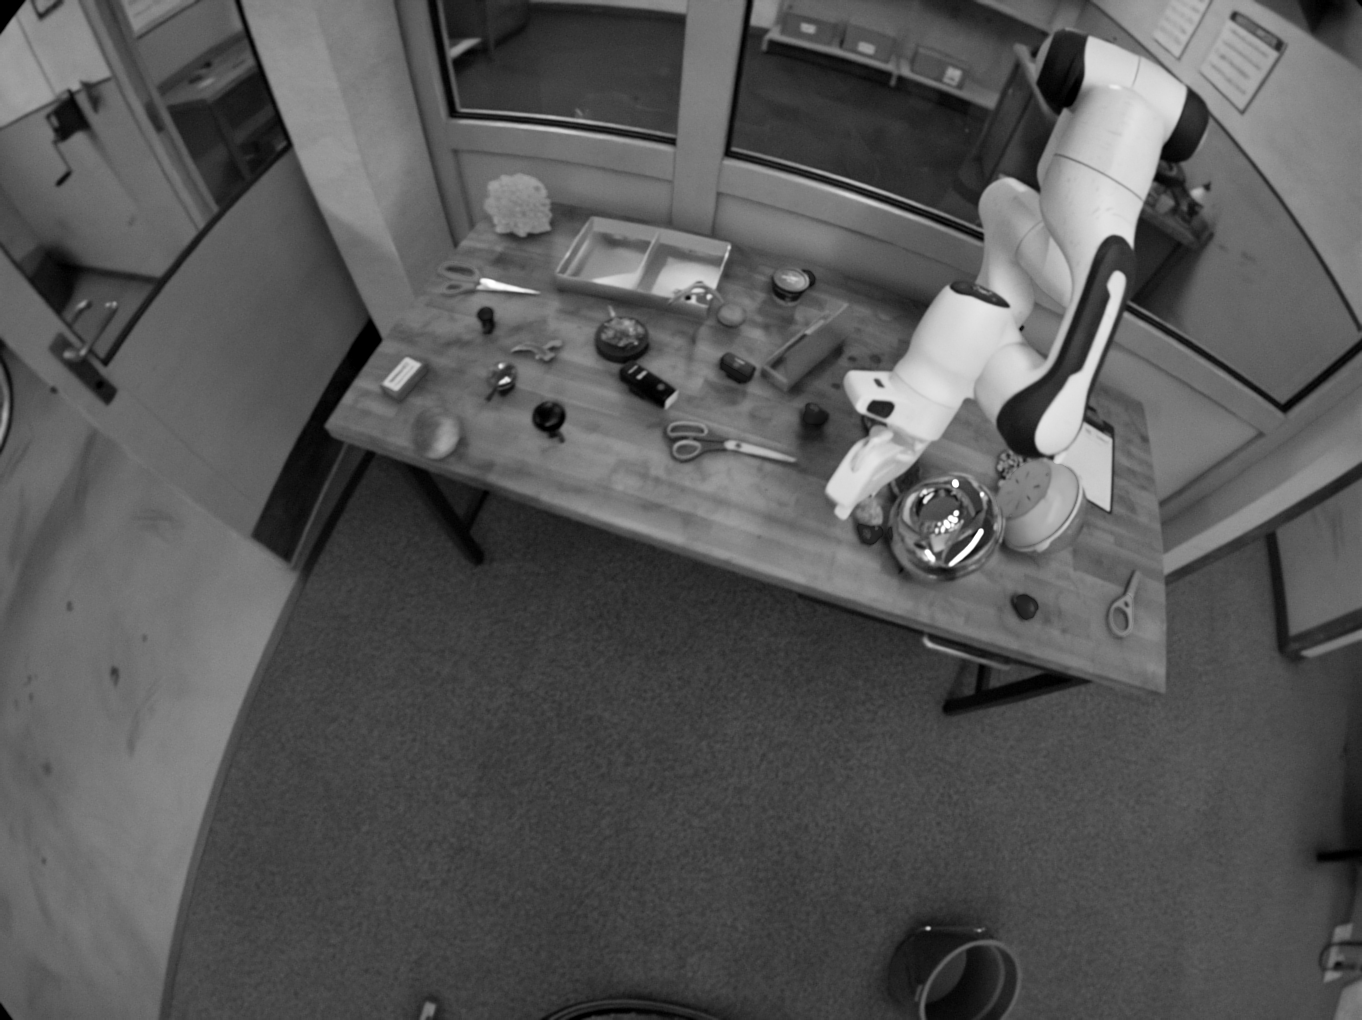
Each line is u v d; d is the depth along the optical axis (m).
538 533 1.671
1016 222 0.715
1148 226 1.799
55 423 1.665
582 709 1.473
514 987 1.131
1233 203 1.232
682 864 1.321
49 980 0.713
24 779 1.038
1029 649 0.804
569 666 1.518
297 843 1.212
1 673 1.171
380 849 1.247
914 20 3.040
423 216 1.254
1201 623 1.722
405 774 1.345
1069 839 1.376
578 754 1.421
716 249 1.085
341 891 1.177
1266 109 0.971
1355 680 1.651
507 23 3.124
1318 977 0.986
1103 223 0.415
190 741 1.271
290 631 1.465
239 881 1.124
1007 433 0.538
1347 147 0.656
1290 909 1.180
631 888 1.283
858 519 0.719
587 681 1.506
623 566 1.651
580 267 1.053
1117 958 1.189
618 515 0.844
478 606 1.563
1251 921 1.186
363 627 1.500
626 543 1.681
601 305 1.017
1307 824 1.344
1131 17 1.791
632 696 1.499
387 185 1.071
